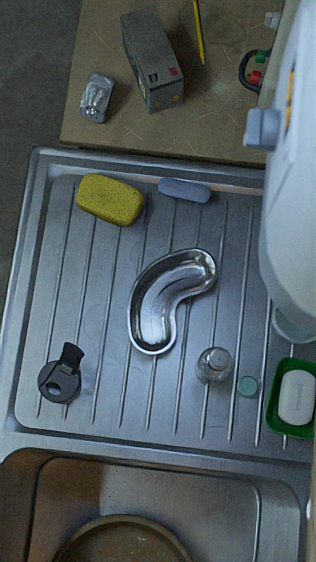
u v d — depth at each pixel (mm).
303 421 1102
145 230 1209
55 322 1176
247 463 1119
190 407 1145
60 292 1188
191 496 1417
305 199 456
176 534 1401
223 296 1186
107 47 1306
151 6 1219
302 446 1131
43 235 1210
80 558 1383
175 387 1152
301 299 573
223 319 1177
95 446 1125
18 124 2226
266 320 1175
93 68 1296
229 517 1408
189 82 1290
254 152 1259
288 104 520
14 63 2274
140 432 1136
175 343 1168
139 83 1257
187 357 1163
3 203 2167
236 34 1312
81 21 1318
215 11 1323
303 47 503
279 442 1132
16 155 2202
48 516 1409
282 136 542
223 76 1292
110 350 1166
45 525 1405
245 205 1222
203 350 1166
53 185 1231
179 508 1412
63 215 1219
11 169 2192
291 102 508
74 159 1235
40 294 1187
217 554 1392
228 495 1418
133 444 1127
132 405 1145
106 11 1323
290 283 571
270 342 1168
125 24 1211
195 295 1187
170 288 1185
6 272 2118
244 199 1225
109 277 1194
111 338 1170
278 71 1057
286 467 1117
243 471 1116
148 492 1419
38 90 2252
